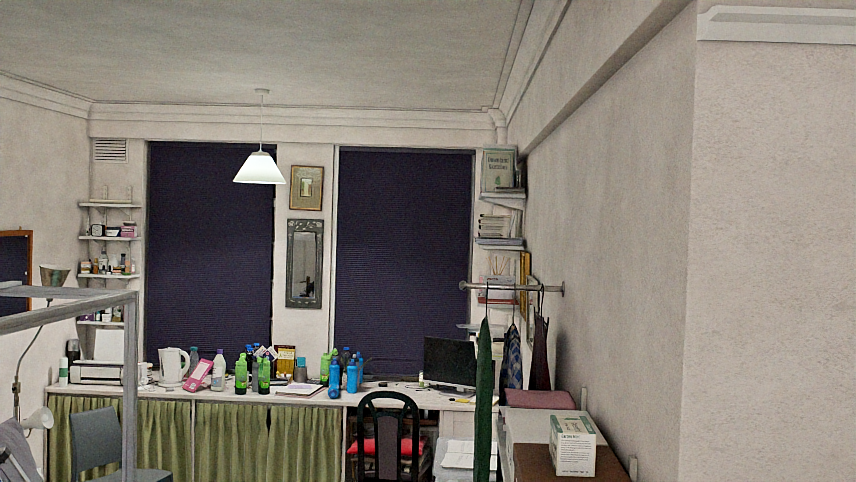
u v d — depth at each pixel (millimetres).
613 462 1506
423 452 5219
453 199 5794
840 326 1176
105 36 3519
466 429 5185
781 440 1184
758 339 1181
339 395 5368
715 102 1174
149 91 5179
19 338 4972
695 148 1177
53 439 5285
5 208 4772
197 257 5879
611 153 1828
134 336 3057
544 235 3259
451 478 3770
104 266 5730
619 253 1698
